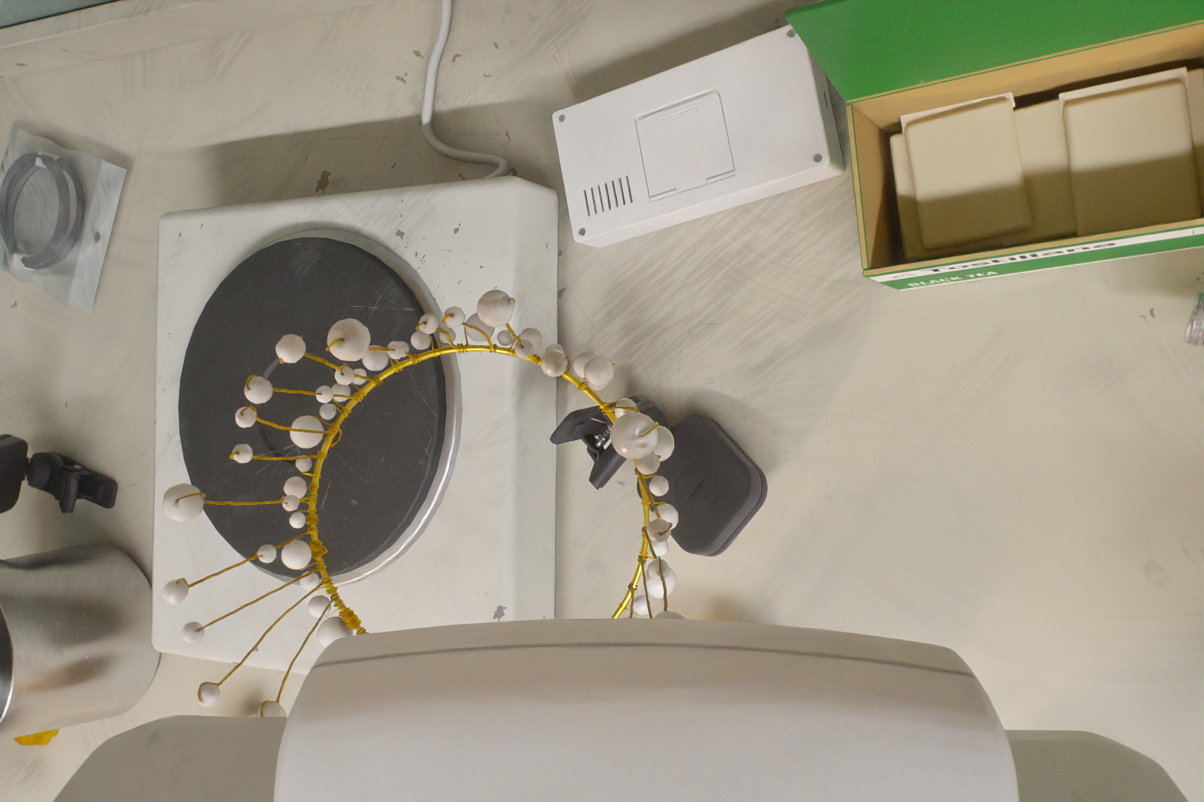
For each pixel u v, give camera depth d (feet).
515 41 2.044
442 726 0.316
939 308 1.677
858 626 1.724
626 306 1.925
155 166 2.484
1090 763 0.686
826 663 0.330
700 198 1.777
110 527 2.527
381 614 1.921
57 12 2.415
